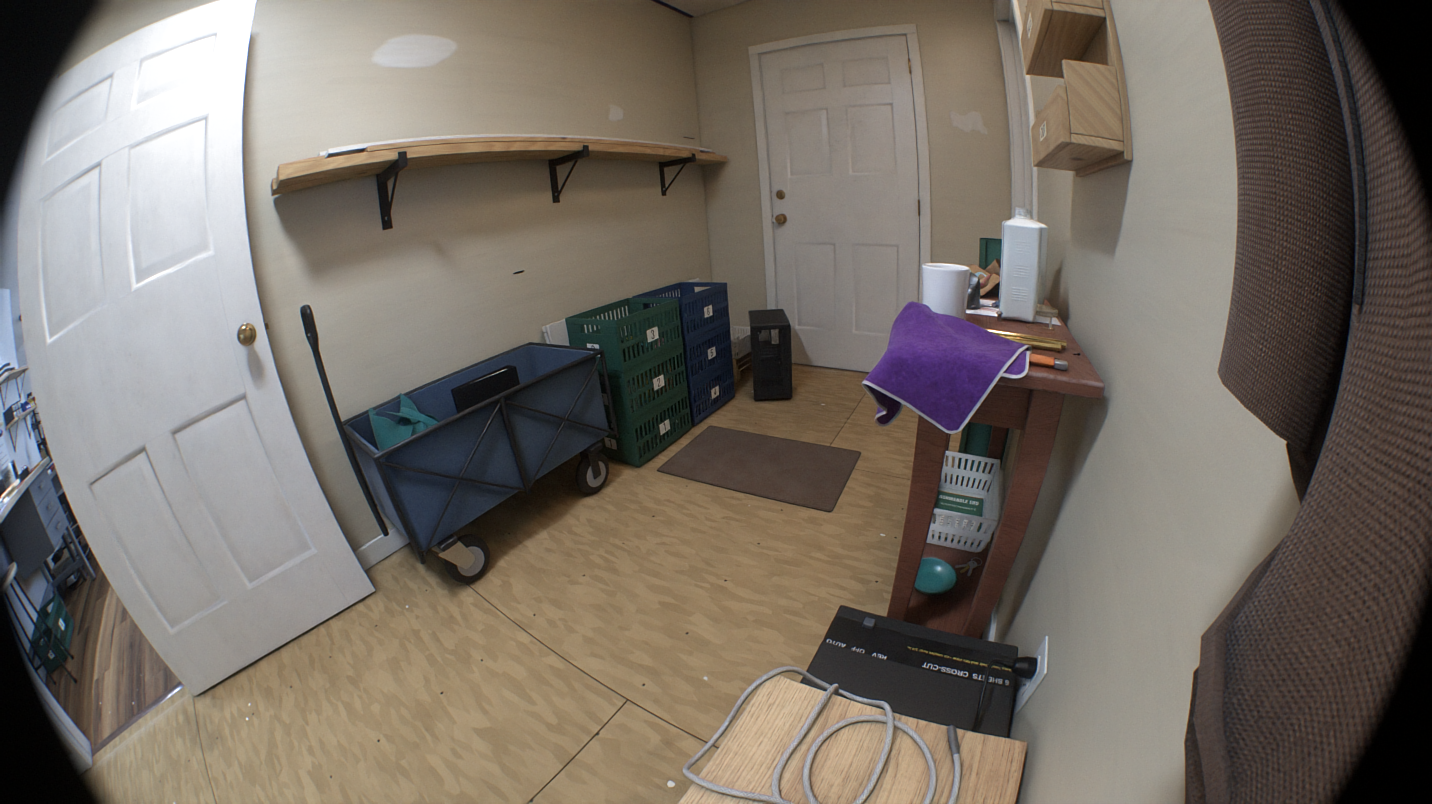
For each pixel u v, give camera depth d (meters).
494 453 1.291
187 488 0.638
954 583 0.875
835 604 1.145
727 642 1.063
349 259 1.140
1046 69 0.493
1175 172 0.229
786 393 2.465
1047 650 0.452
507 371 1.600
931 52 1.770
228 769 0.390
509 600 1.214
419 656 0.977
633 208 2.296
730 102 2.475
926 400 0.563
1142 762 0.139
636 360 1.790
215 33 0.361
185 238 0.548
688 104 2.509
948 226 2.142
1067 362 0.506
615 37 1.882
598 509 1.651
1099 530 0.403
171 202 0.475
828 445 1.965
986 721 0.458
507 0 1.313
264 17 0.533
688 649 1.049
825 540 1.398
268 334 0.933
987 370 0.507
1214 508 0.172
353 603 1.128
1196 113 0.163
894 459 1.801
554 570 1.344
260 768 0.461
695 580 1.285
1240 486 0.145
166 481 0.574
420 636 1.046
